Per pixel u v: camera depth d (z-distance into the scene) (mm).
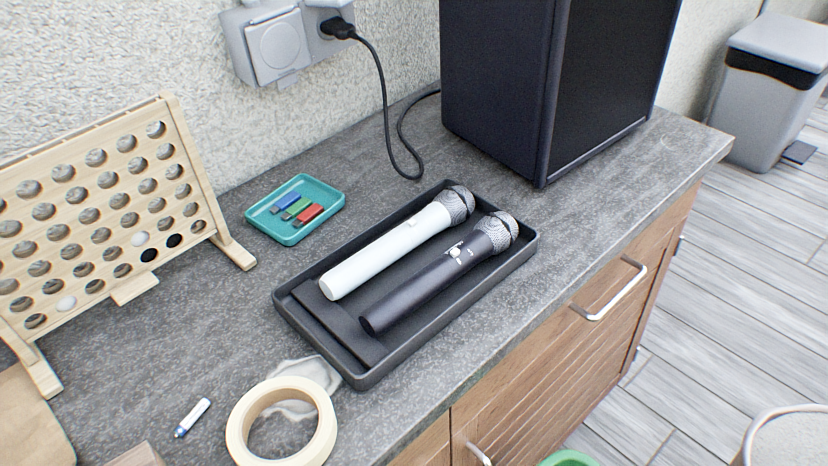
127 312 703
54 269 609
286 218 795
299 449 569
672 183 826
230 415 599
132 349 664
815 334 1576
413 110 992
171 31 695
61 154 558
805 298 1663
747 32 1892
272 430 585
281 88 775
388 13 914
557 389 1007
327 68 884
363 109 980
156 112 607
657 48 819
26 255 594
